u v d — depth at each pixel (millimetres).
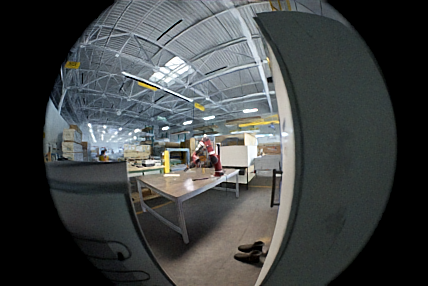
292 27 159
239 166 3273
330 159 148
